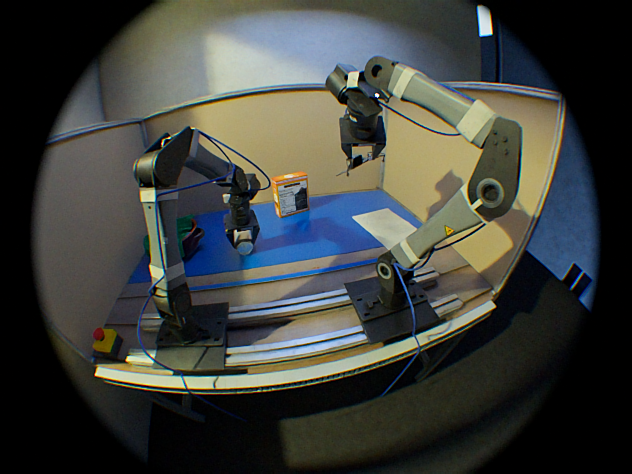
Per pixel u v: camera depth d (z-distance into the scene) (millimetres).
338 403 906
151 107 755
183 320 352
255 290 599
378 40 803
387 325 430
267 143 974
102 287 468
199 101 761
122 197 636
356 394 942
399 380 979
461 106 188
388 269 405
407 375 996
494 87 350
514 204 418
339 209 1010
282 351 398
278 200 910
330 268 669
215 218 1001
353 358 416
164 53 616
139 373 339
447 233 279
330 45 798
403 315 447
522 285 1387
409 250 356
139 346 401
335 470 587
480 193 206
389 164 1097
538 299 1203
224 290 598
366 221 903
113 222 574
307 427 796
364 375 1037
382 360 407
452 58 880
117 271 567
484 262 561
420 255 341
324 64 856
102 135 473
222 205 1097
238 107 843
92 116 570
